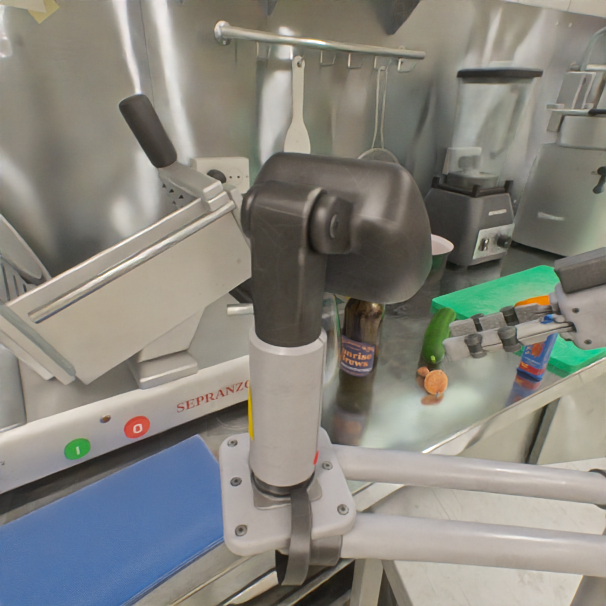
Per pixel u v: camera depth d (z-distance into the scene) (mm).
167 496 480
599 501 268
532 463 947
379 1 1027
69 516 458
